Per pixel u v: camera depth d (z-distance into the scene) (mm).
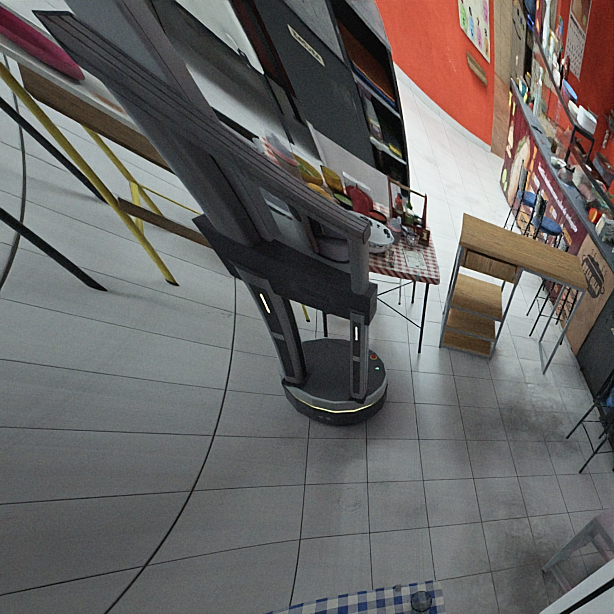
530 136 4994
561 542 2635
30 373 2065
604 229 3638
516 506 2642
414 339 3151
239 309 2592
